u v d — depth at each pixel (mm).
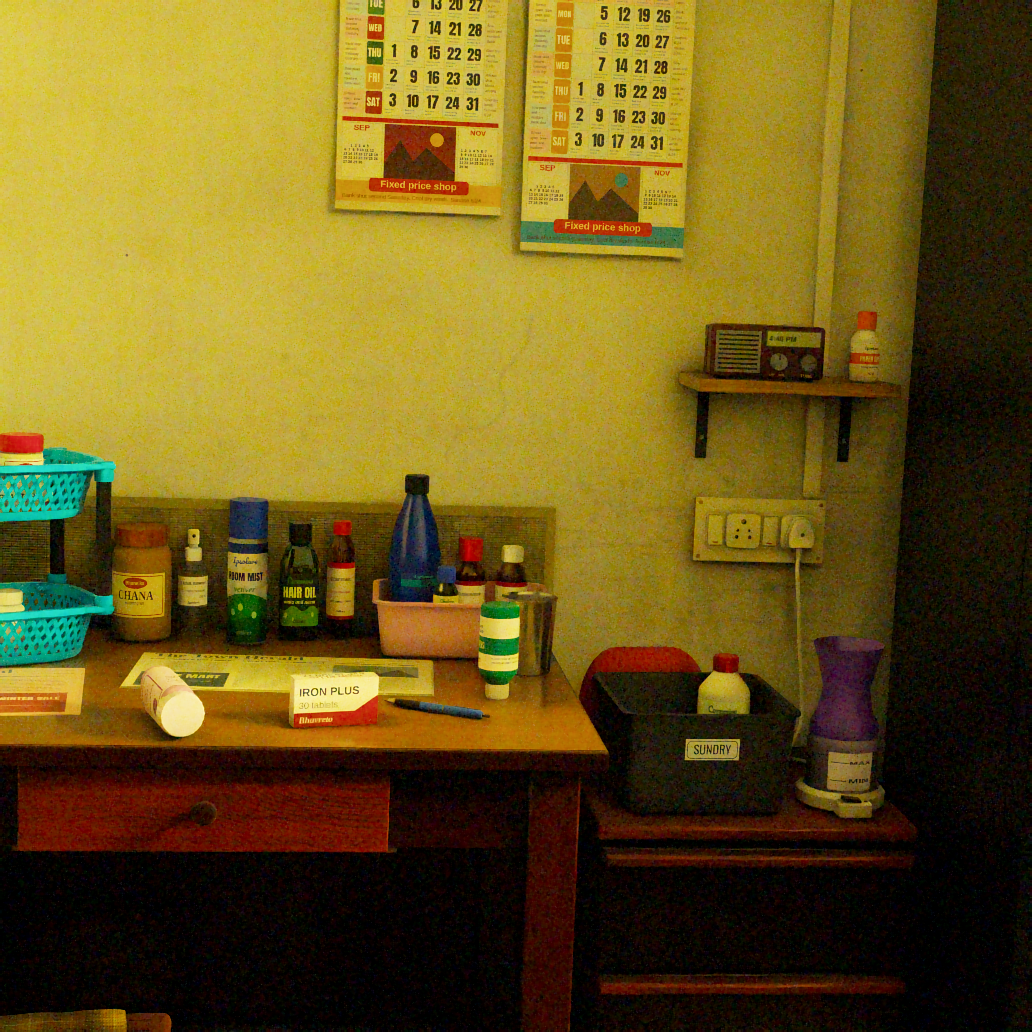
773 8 2560
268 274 2541
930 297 2416
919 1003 2391
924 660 2403
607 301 2594
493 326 2583
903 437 2667
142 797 1990
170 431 2558
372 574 2609
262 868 2599
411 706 2166
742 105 2575
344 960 2630
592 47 2521
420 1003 2651
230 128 2508
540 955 2071
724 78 2567
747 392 2476
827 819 2341
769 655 2693
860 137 2598
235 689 2223
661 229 2564
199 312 2538
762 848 2313
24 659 2308
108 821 1990
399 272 2559
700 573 2665
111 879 2579
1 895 2566
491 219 2561
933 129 2422
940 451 2361
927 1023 2358
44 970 2587
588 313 2594
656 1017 2329
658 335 2609
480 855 2618
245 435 2569
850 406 2648
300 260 2542
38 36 2465
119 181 2502
